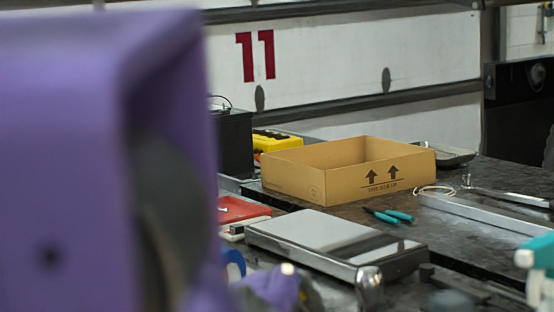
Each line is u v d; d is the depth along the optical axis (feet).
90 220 1.228
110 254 1.239
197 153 1.885
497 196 7.669
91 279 1.251
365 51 19.365
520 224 6.729
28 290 1.265
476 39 20.965
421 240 6.696
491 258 6.235
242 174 10.179
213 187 1.904
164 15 1.615
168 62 1.841
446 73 20.642
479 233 6.788
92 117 1.194
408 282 5.868
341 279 5.877
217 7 17.387
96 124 1.194
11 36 1.459
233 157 10.204
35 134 1.205
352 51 19.188
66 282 1.256
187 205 1.598
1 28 1.562
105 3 16.161
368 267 5.396
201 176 1.898
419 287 5.772
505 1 14.098
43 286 1.261
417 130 20.437
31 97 1.208
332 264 5.907
